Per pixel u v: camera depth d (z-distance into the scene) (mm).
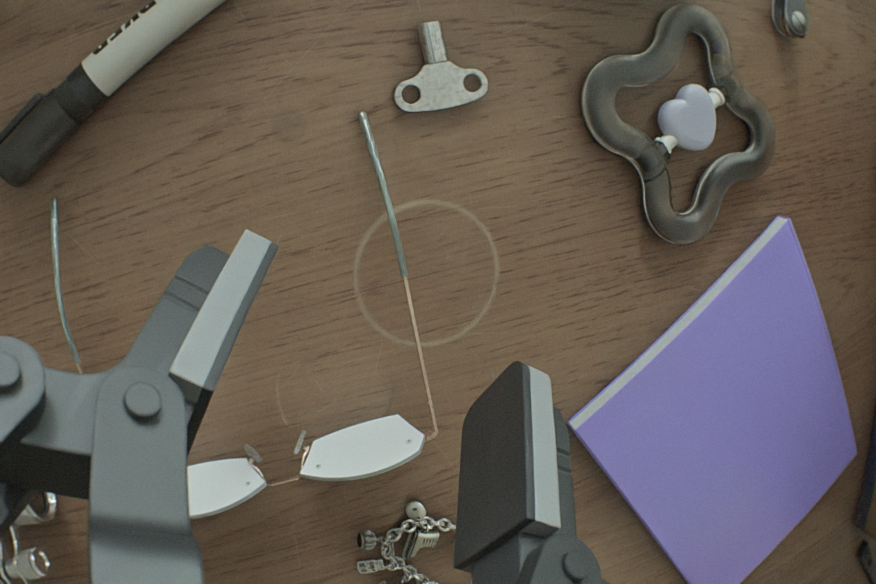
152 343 80
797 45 279
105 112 205
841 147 306
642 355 297
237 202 230
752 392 316
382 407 269
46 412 63
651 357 291
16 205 203
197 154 221
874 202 327
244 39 213
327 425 264
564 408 294
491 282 267
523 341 278
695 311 294
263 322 245
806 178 303
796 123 291
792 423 335
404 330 262
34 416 60
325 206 240
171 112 213
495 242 262
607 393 293
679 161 276
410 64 233
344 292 251
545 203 264
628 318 290
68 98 183
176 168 220
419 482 284
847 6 283
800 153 297
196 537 262
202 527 261
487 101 245
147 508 59
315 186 237
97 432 61
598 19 247
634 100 262
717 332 296
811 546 408
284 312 246
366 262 250
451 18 232
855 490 408
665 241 285
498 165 254
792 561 404
